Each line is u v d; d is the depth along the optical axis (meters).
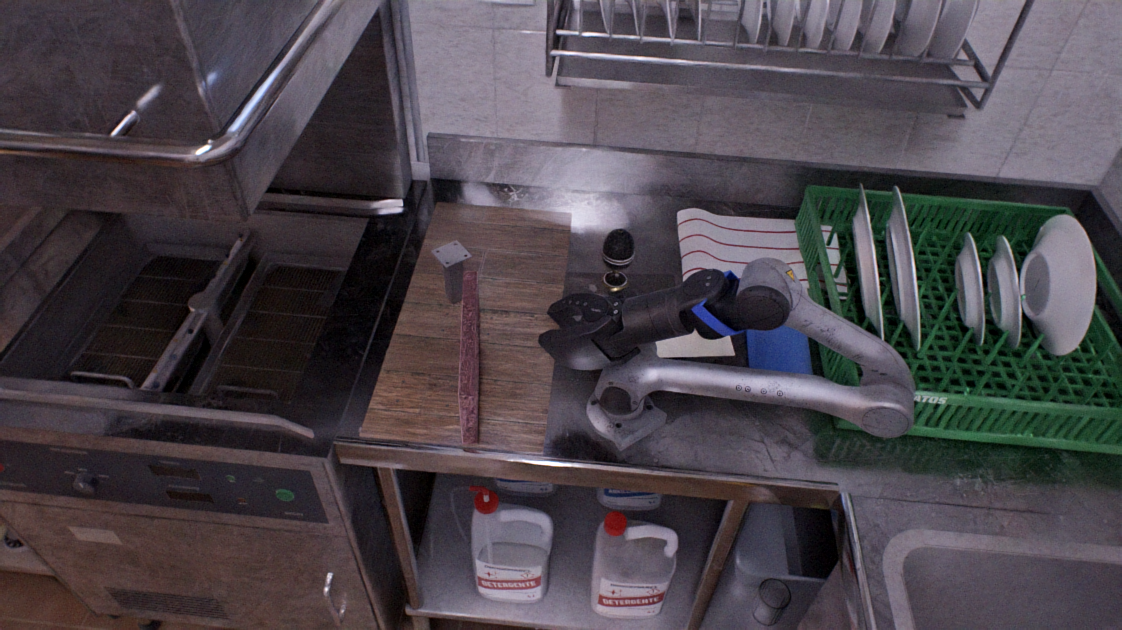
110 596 1.569
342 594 1.452
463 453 1.110
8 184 0.803
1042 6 1.262
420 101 1.497
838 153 1.495
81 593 1.573
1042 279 1.220
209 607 1.554
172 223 1.548
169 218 1.539
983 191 1.500
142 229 1.560
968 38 1.311
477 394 1.142
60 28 0.668
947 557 1.049
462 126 1.529
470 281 1.205
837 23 1.060
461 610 1.616
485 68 1.434
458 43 1.404
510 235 1.471
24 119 0.741
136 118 0.724
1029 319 1.339
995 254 1.252
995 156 1.468
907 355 1.274
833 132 1.464
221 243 1.576
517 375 1.224
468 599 1.634
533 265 1.412
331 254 1.570
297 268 1.569
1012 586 1.088
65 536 1.385
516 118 1.505
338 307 1.322
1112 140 1.421
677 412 1.184
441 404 1.178
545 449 1.128
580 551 1.721
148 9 0.648
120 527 1.337
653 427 1.149
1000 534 1.052
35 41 0.679
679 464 1.117
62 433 1.125
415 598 1.576
